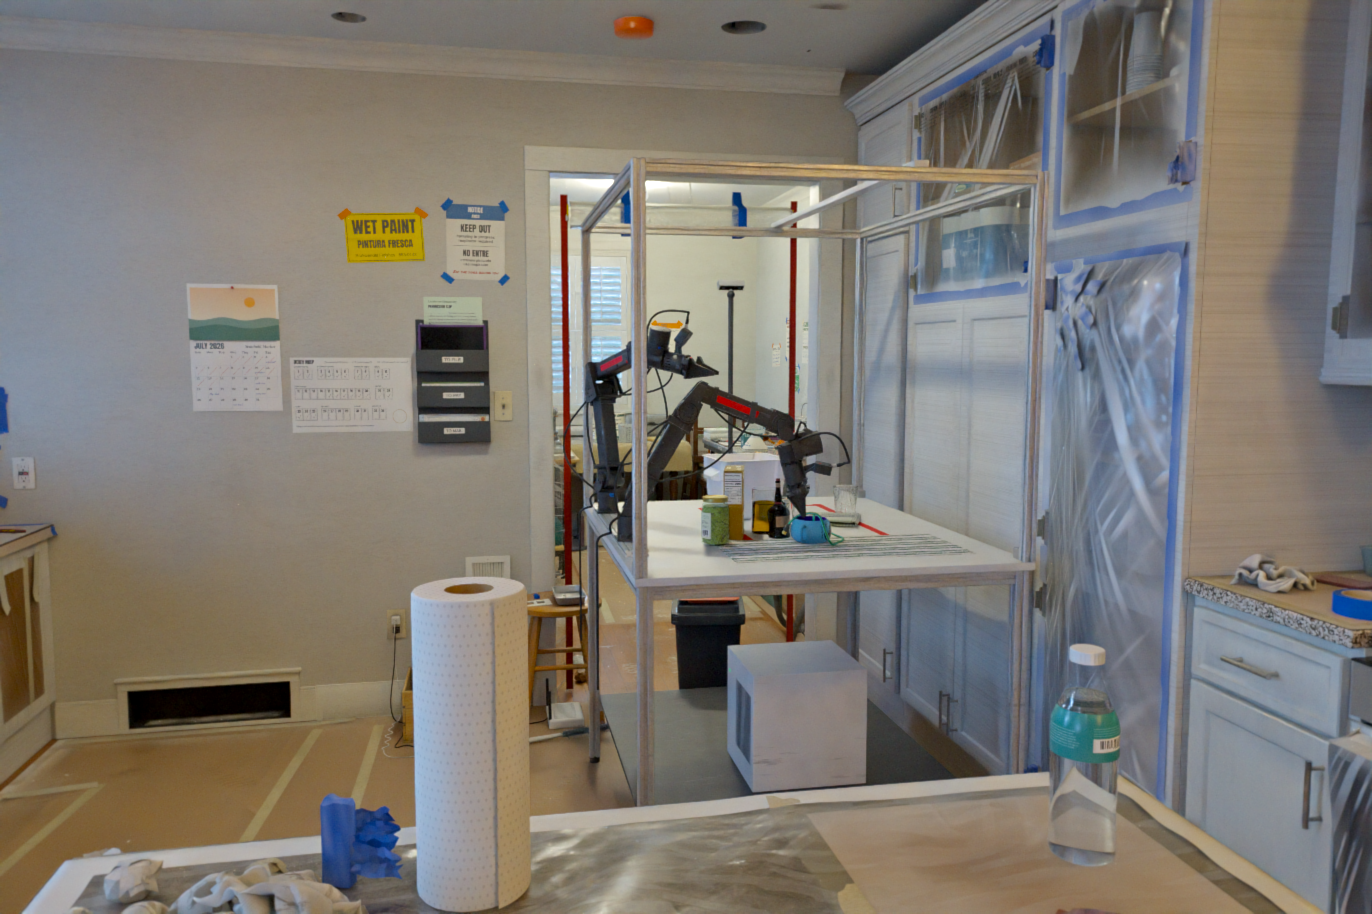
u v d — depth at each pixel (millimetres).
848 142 4221
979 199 2748
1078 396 2592
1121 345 2401
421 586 960
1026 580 2572
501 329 4029
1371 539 2398
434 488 4041
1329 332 2309
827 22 3543
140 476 3835
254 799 3327
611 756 3660
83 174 3703
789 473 2746
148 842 3047
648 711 2415
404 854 1038
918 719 3780
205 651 3939
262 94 3787
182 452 3854
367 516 4003
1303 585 2235
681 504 3523
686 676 3904
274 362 3881
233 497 3903
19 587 3564
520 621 936
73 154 3691
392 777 3488
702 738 3205
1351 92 2245
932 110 3542
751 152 4149
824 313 4254
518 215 3999
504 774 927
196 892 880
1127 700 2431
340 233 3883
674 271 8267
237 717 4010
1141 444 2375
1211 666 2253
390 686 4072
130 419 3810
